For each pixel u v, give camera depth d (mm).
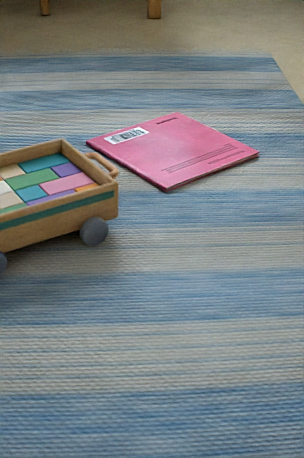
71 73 1764
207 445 784
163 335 945
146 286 1034
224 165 1340
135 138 1426
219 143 1418
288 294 1026
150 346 926
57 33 2068
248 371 889
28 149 1203
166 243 1130
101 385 862
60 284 1032
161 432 800
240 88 1710
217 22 2210
